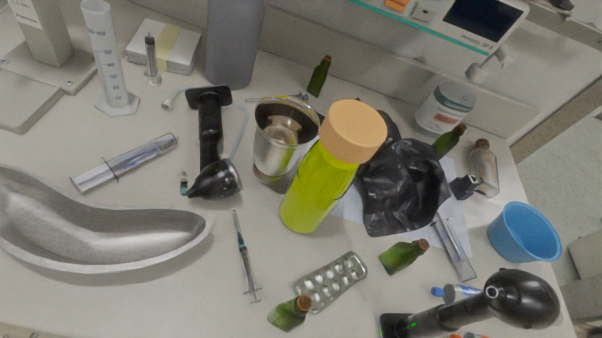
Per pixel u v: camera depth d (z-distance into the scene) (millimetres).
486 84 647
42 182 329
